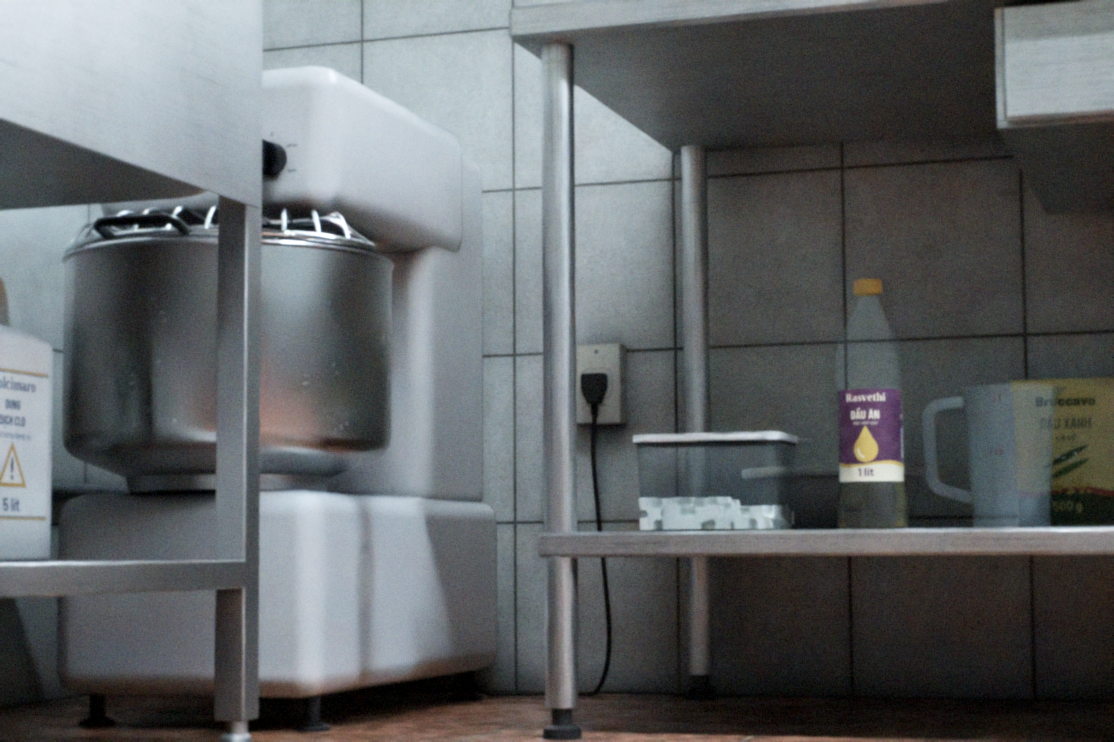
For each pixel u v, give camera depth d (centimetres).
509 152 302.1
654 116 264.9
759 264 288.5
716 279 290.3
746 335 288.3
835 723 237.6
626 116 264.7
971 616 275.1
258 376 217.1
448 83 306.1
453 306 277.3
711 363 289.6
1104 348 272.4
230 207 216.6
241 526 213.1
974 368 277.7
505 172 302.0
